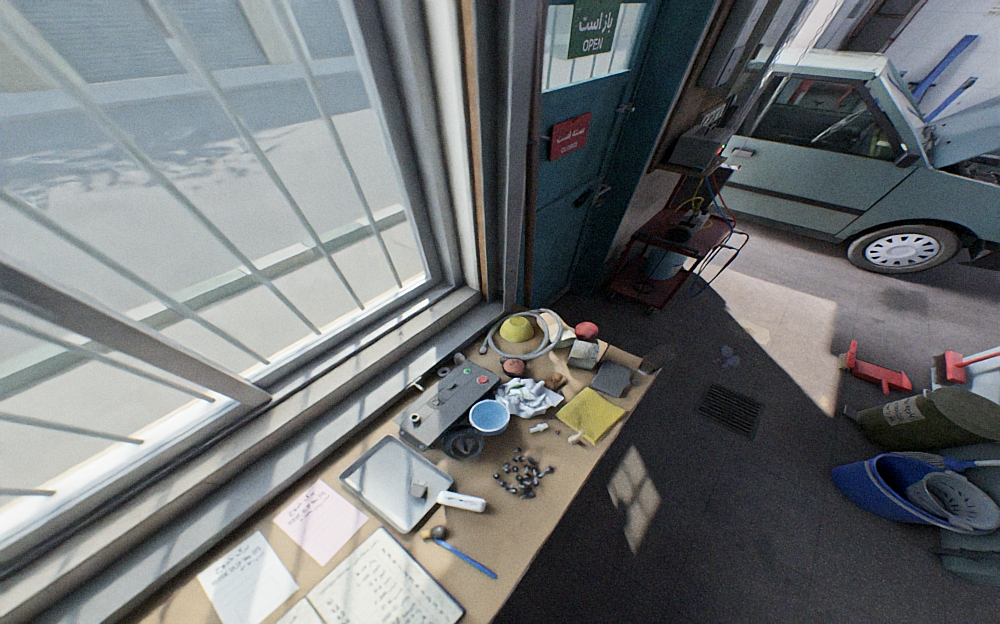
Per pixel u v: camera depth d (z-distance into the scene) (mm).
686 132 1449
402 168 638
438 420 739
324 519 645
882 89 2001
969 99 3682
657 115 1296
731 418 1728
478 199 694
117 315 429
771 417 1736
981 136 2075
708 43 1119
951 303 2407
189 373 528
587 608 1188
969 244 2370
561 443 762
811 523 1391
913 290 2507
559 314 2260
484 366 913
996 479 1336
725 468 1546
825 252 2858
